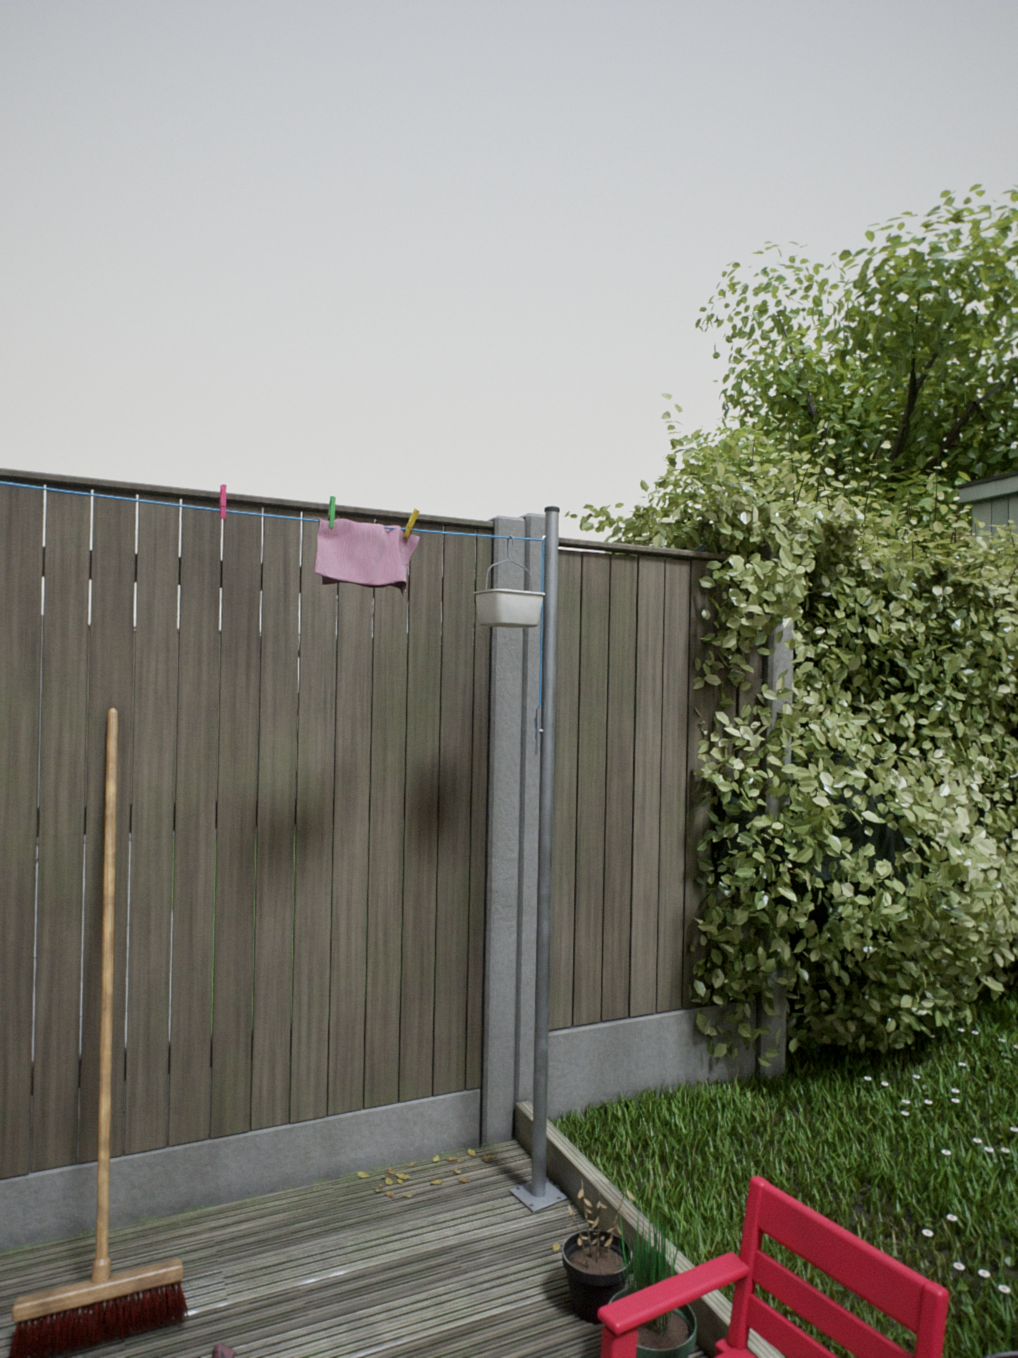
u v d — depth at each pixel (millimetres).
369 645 2395
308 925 2327
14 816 2034
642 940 2805
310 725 2326
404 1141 2442
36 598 2050
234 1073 2248
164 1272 1770
